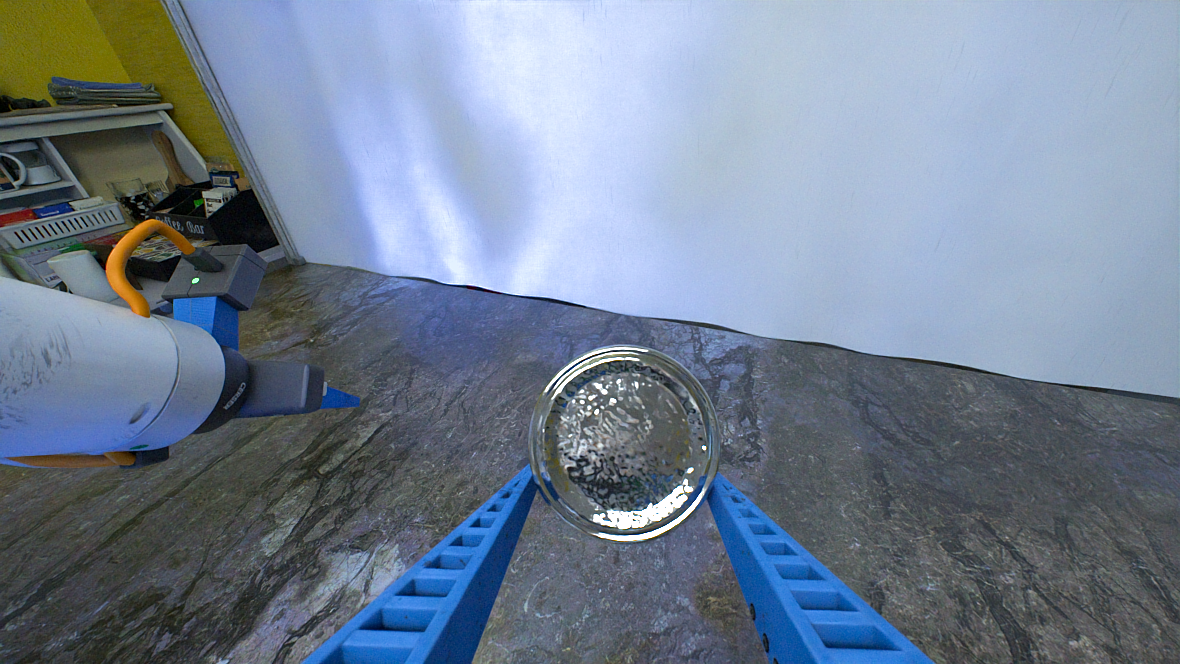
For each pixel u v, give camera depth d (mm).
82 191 1238
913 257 516
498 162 687
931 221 490
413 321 761
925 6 409
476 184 728
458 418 541
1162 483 404
